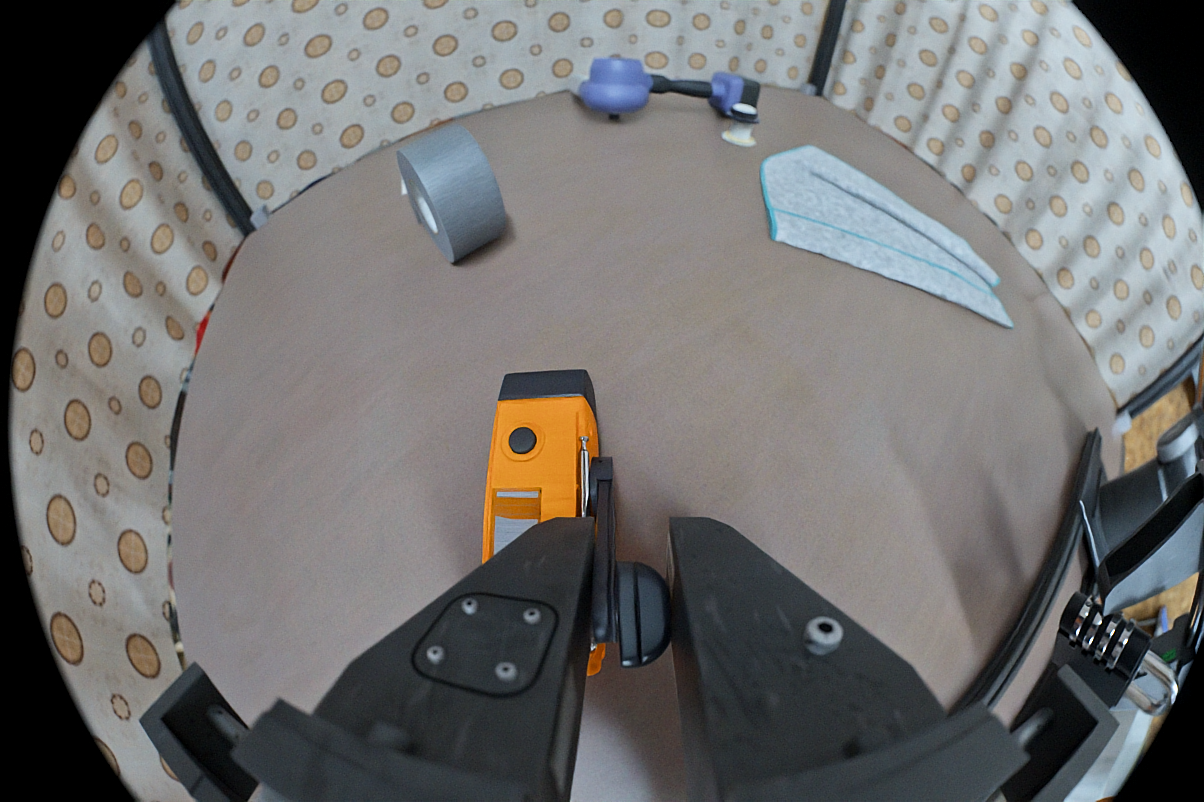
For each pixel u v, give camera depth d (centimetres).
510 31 32.7
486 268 25.0
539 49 37.7
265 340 23.1
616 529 17.4
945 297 25.3
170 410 19.2
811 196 30.3
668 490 18.2
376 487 17.9
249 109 19.0
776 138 38.3
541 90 45.0
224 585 13.9
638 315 22.9
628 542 17.1
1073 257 23.9
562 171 31.5
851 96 52.1
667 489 18.2
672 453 19.0
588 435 14.0
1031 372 22.7
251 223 32.8
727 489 18.2
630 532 17.3
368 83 30.0
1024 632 11.4
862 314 23.7
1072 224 21.3
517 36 33.9
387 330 22.7
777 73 54.3
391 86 32.6
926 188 38.2
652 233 26.6
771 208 27.9
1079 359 25.1
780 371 21.3
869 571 16.1
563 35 37.2
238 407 20.1
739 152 34.8
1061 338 26.3
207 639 11.7
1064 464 18.2
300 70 19.9
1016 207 32.5
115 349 9.7
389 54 27.4
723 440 19.3
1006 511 16.9
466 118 42.5
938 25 19.6
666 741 12.9
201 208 22.2
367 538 16.6
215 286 27.2
